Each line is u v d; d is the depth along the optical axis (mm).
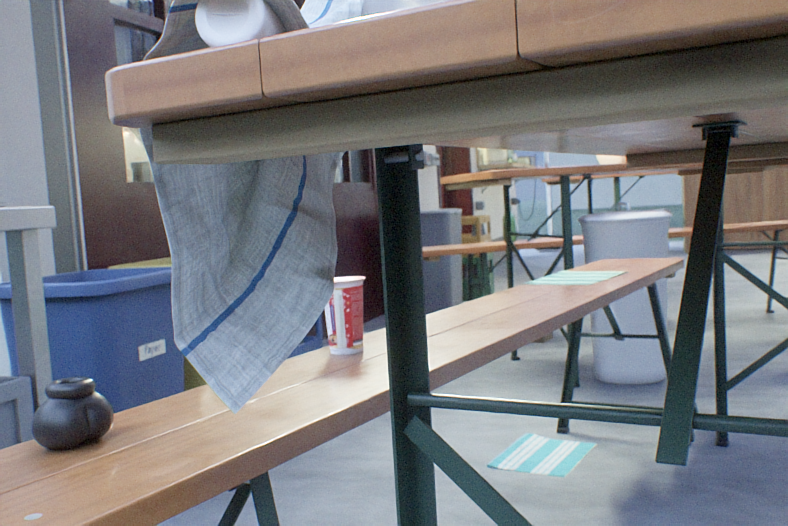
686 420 556
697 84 309
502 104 349
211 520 1833
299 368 1117
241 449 756
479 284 3666
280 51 368
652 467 1998
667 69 314
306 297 592
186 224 520
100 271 2263
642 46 299
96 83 2492
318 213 604
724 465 1980
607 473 1975
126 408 1931
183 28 455
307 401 926
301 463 2199
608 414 590
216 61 387
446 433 2393
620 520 1693
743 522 1645
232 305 590
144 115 417
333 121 393
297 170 593
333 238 617
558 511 1761
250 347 576
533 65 332
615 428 2339
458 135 384
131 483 679
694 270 642
